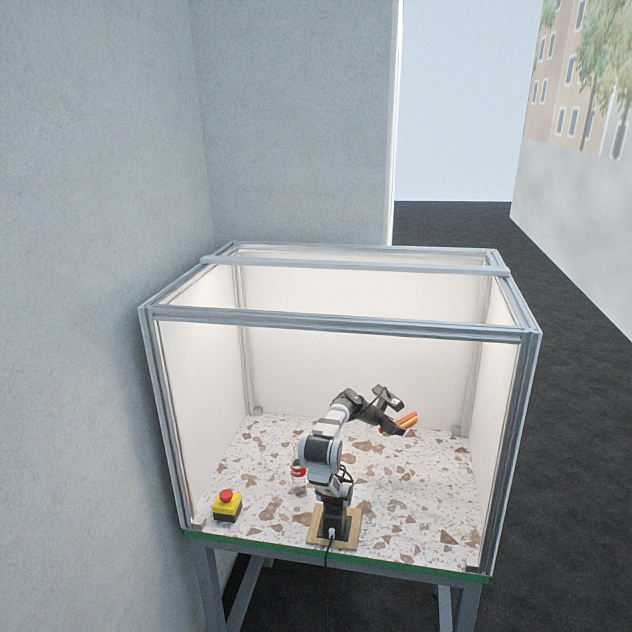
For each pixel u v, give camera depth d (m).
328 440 1.071
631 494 2.597
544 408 3.346
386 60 1.328
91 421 1.005
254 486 1.515
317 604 2.056
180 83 1.327
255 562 2.000
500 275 1.212
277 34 1.344
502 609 2.020
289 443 1.707
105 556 1.083
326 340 1.692
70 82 0.888
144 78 1.141
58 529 0.920
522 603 2.042
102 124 0.990
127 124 1.080
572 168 5.918
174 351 1.245
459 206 10.113
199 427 1.435
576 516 2.466
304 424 1.808
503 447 1.037
